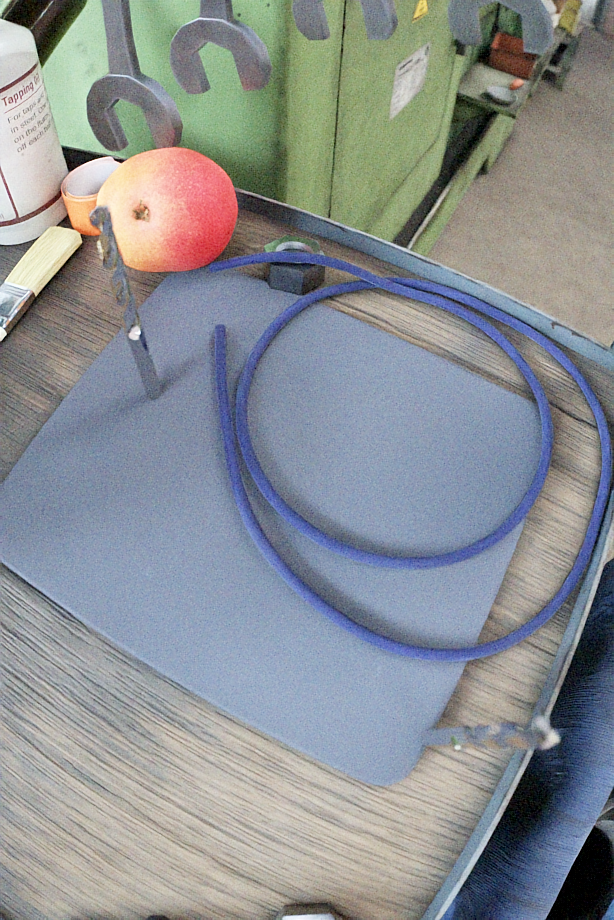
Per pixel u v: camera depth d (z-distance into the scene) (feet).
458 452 0.885
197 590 0.786
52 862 0.615
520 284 4.740
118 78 0.819
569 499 0.871
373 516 0.839
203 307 0.994
